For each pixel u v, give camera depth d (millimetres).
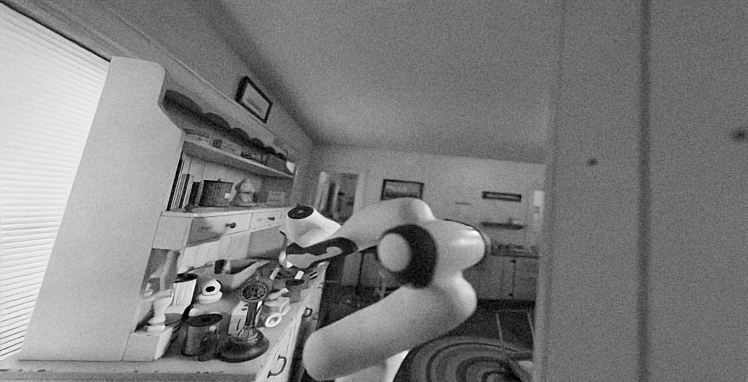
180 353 683
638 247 220
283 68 1621
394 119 2422
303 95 2023
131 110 705
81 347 627
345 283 3438
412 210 451
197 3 1114
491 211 3800
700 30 200
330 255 558
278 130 2303
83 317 635
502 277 3213
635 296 217
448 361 1883
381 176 3681
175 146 707
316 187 3695
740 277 159
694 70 200
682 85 206
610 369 228
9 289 677
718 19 190
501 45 1236
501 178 3880
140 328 729
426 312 365
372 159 3697
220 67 1367
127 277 656
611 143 260
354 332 445
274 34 1287
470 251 393
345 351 430
